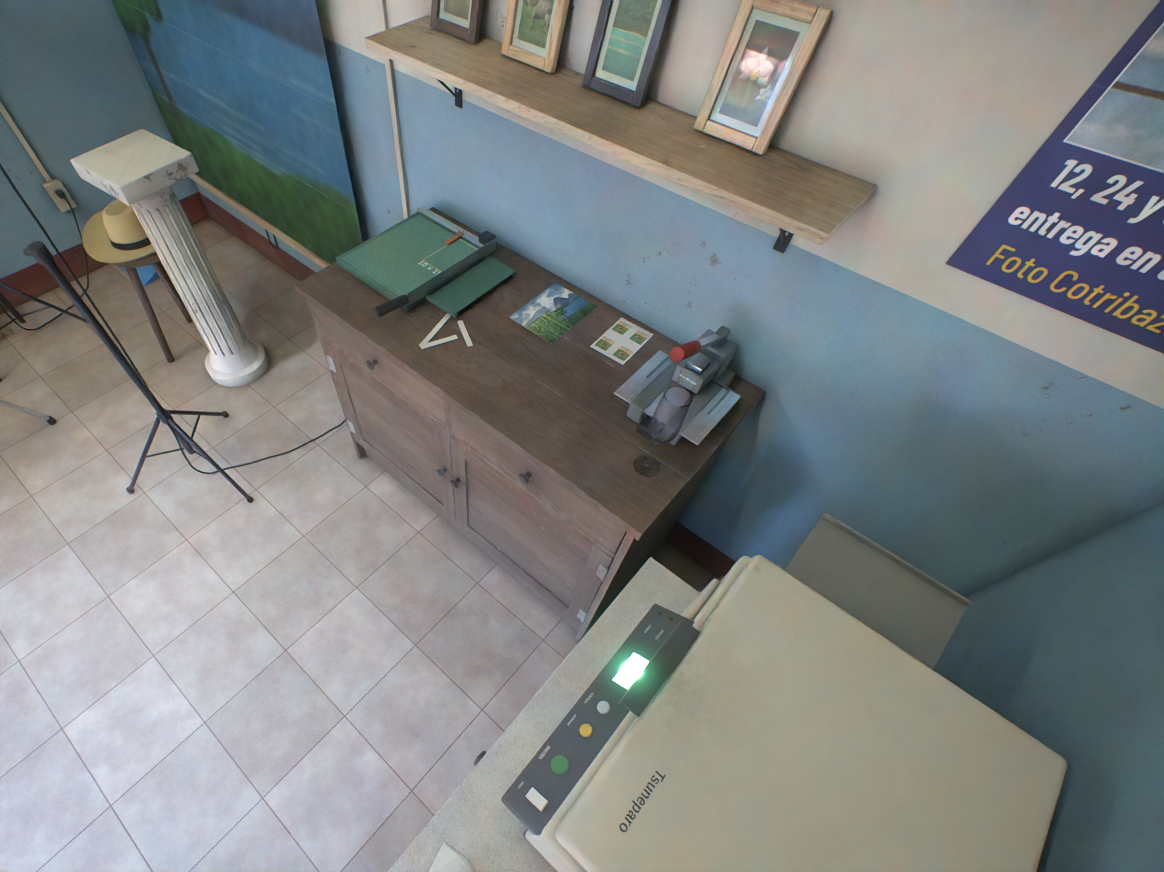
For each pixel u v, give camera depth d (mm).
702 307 1248
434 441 1523
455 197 1573
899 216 894
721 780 582
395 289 1398
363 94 1566
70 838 1435
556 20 1030
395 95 1479
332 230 2045
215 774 1521
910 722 617
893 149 846
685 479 1131
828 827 560
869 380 1095
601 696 681
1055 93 702
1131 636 757
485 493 1509
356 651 1712
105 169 1593
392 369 1397
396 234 1527
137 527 1937
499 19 1147
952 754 599
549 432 1193
